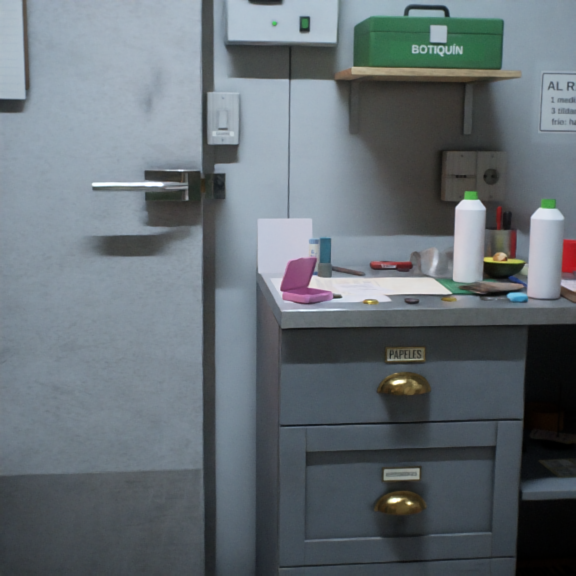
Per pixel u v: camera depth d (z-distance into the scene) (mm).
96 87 2056
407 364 1761
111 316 2144
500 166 2241
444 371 1772
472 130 2261
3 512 2188
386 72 1994
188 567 2266
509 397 1797
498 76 2025
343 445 1773
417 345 1757
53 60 2036
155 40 2055
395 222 2276
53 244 2101
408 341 1754
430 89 2232
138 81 2065
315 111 2208
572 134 2293
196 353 2182
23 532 2202
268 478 1973
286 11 2103
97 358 2156
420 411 1780
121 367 2166
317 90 2200
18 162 2062
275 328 1795
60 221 2094
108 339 2152
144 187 2020
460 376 1778
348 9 2178
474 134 2263
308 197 2240
